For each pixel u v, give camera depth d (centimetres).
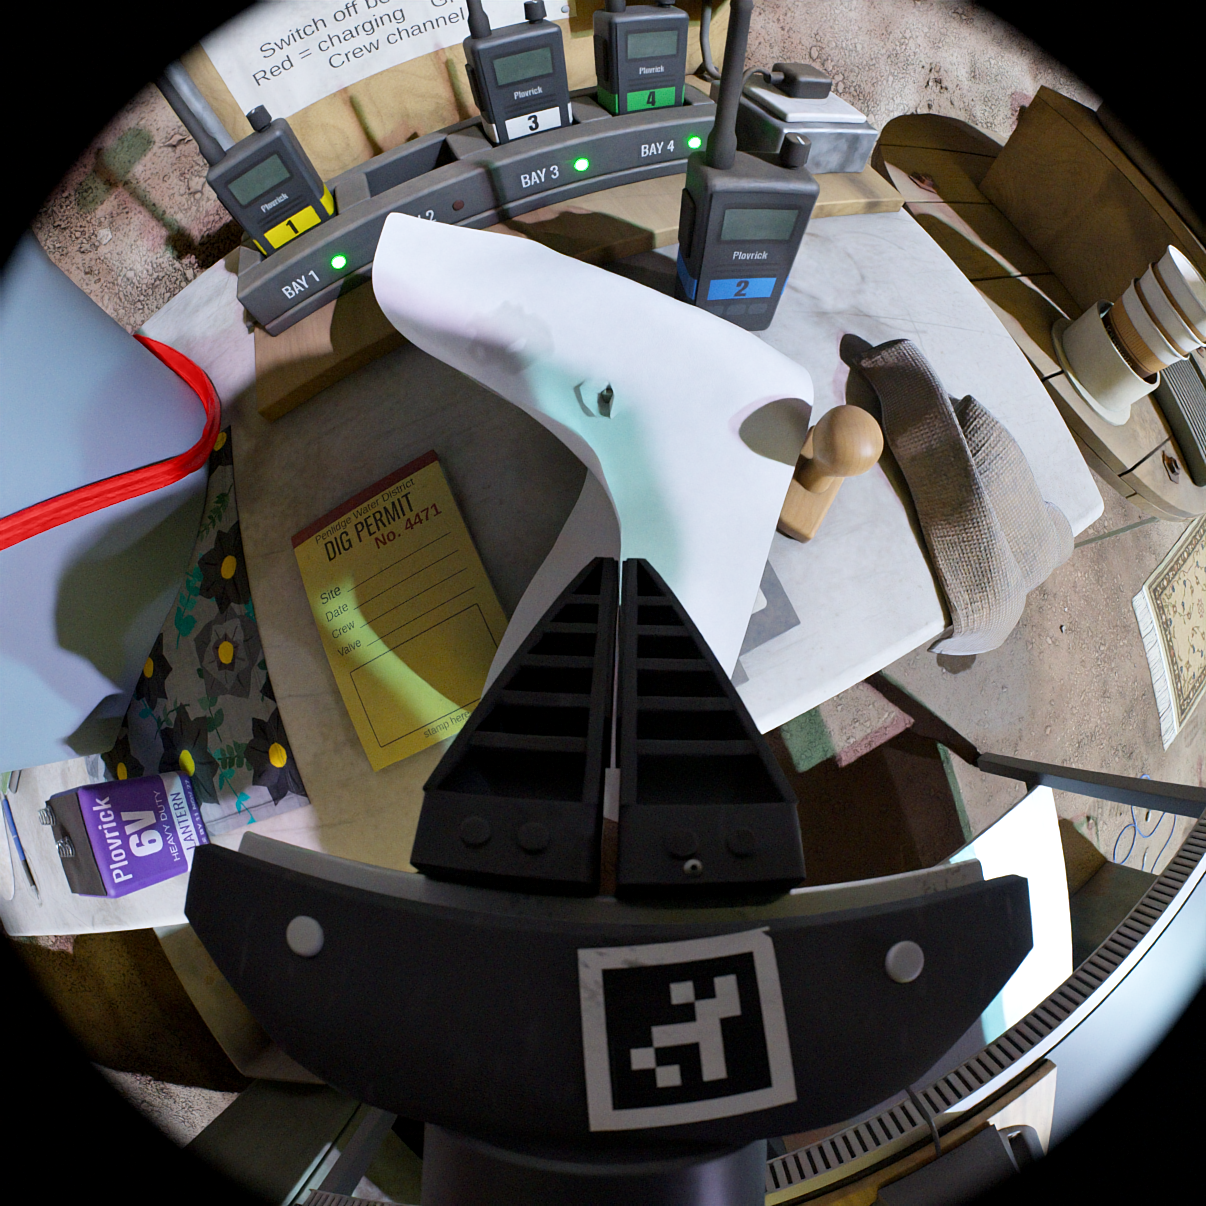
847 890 6.3
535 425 26.2
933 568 24.4
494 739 7.6
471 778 7.9
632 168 25.9
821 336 26.8
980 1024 60.4
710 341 19.4
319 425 26.9
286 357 25.9
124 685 23.1
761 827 6.4
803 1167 21.4
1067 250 29.1
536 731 8.9
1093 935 64.9
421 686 23.6
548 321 19.3
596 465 11.8
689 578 22.9
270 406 25.5
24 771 23.8
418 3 15.6
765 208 16.7
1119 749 89.1
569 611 10.5
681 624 9.9
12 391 8.9
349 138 26.0
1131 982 19.8
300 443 26.7
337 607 24.3
